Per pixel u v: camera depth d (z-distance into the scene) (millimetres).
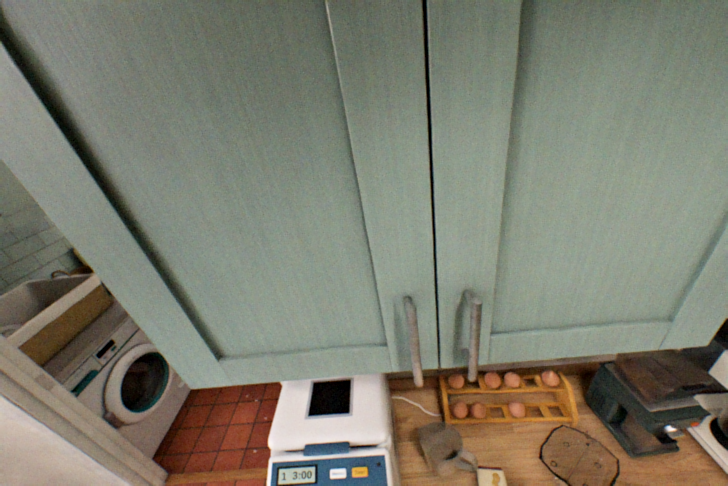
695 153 307
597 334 443
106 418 1466
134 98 270
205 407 1978
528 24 246
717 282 392
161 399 1774
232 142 292
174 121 281
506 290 403
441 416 923
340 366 472
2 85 256
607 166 313
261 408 1926
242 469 1619
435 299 400
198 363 461
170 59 255
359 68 254
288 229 346
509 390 875
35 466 1312
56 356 1356
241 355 464
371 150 291
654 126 292
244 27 244
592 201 334
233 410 1936
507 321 435
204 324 426
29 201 1540
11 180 1477
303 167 307
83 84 263
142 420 1681
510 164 310
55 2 233
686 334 447
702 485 710
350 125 279
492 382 874
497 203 325
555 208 338
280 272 379
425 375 993
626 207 339
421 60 252
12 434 1164
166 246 355
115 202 322
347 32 240
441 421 910
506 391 877
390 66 254
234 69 259
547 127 291
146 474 1491
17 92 259
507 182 320
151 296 386
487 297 399
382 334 445
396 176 306
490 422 862
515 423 881
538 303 417
